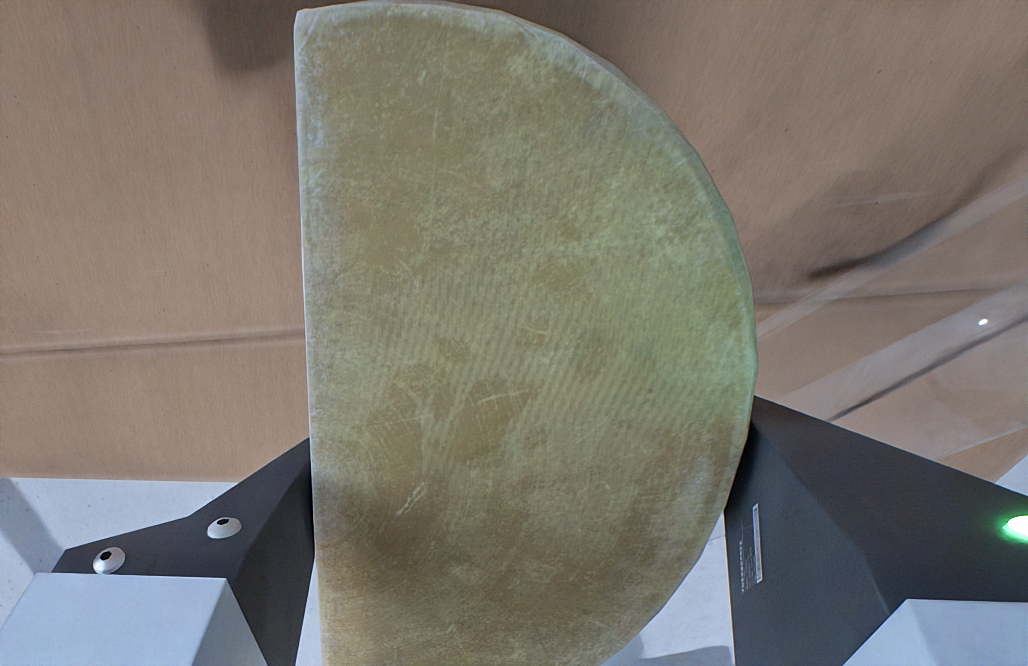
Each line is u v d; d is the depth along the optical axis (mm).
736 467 86
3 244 237
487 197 78
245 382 251
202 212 208
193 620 79
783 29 142
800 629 69
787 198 163
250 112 183
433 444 98
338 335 94
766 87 150
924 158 151
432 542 108
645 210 74
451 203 80
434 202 81
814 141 154
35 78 193
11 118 203
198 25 171
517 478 96
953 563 55
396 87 76
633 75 155
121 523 381
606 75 69
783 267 174
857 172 156
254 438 269
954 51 137
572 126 72
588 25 150
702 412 83
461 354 89
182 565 91
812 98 149
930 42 137
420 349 91
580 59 69
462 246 82
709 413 83
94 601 88
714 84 152
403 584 115
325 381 99
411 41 73
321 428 104
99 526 389
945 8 133
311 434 105
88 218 221
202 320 237
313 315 94
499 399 91
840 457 74
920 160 151
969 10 133
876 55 141
